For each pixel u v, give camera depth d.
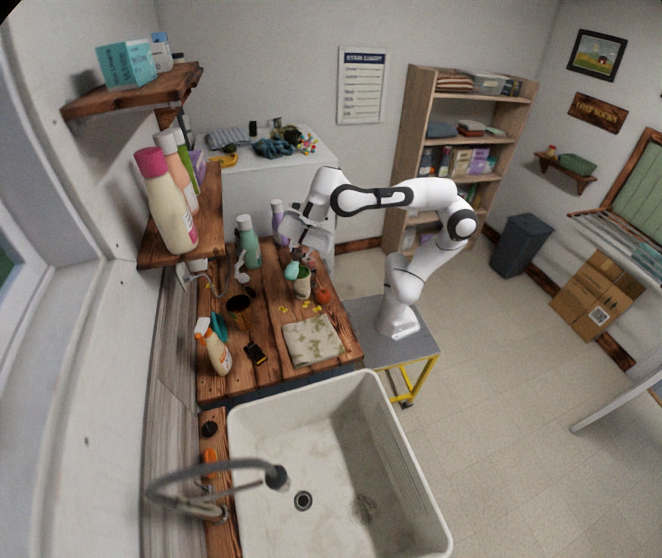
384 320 1.293
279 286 1.276
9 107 0.304
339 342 1.071
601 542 1.199
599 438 1.622
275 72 1.614
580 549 1.192
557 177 2.243
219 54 1.449
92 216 0.489
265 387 0.965
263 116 1.772
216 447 0.810
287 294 1.243
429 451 1.596
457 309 2.398
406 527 0.925
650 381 1.162
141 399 0.571
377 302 1.487
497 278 2.704
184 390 0.814
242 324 1.050
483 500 1.408
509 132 2.199
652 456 1.502
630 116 1.572
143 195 0.826
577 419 1.721
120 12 0.722
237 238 1.351
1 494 0.232
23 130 0.335
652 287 1.704
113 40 0.677
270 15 1.393
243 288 1.259
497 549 1.237
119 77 0.476
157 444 0.565
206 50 1.413
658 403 1.767
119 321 0.523
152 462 0.523
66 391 0.353
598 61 1.632
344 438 1.146
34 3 0.296
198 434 0.830
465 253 2.966
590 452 1.563
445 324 2.278
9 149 0.341
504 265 2.646
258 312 1.166
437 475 1.503
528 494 1.418
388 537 0.903
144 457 0.502
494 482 1.471
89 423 0.364
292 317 1.154
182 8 1.230
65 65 0.438
